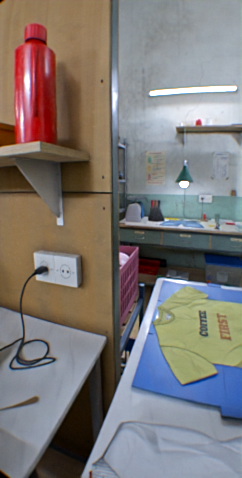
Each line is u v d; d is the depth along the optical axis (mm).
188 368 634
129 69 2830
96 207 636
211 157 2739
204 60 2525
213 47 2457
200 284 1209
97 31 535
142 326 855
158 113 2834
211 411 508
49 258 683
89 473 341
